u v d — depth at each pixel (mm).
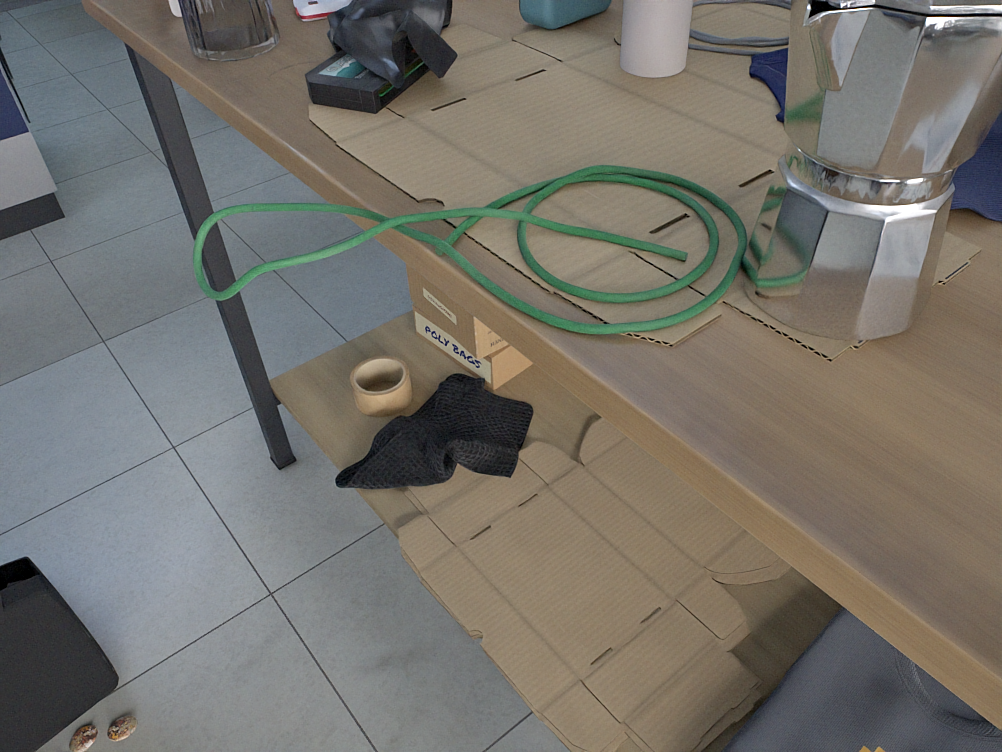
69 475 1414
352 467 1166
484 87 643
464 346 1247
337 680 1117
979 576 302
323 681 1117
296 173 592
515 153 558
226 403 1538
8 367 1637
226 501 1360
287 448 1392
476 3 803
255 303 1771
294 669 1131
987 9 286
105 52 2943
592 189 518
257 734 1064
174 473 1410
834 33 305
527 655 935
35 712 957
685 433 361
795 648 940
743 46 689
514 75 659
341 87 607
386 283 1810
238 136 2387
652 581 1003
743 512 345
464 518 1085
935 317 416
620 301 426
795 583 1004
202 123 2463
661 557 1028
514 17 769
